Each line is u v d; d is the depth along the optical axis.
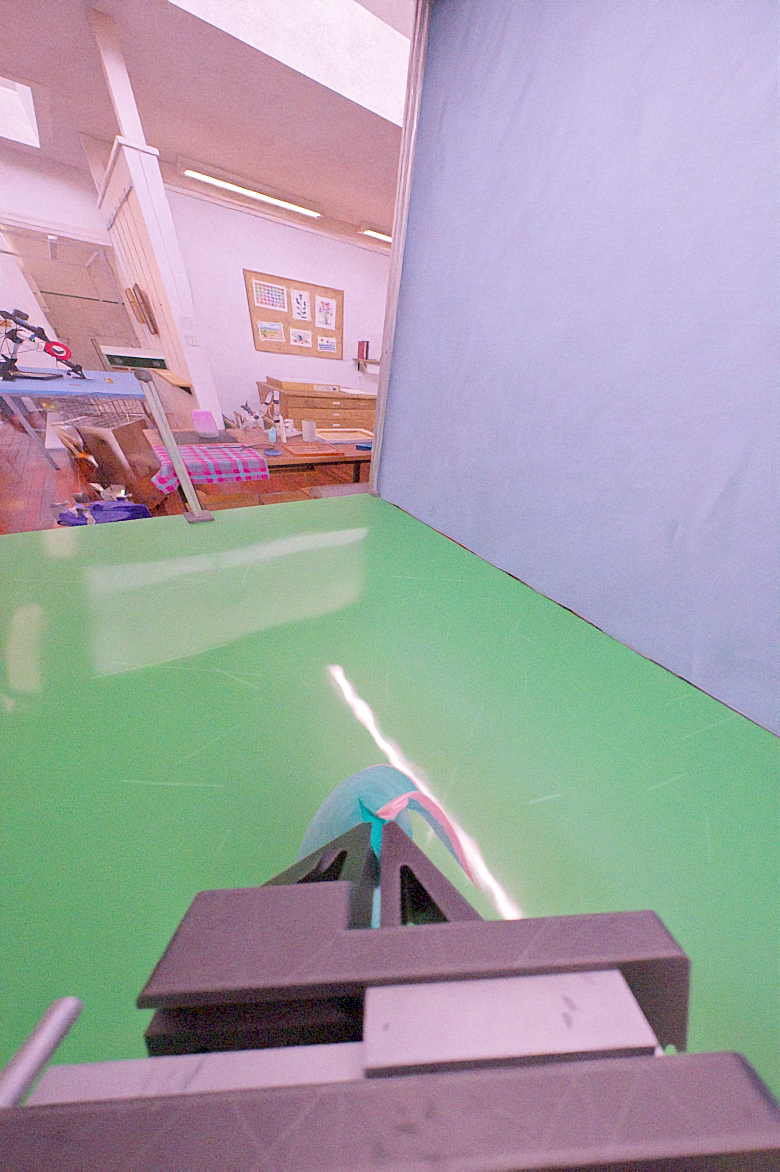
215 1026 0.053
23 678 0.439
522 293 0.538
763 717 0.501
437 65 0.513
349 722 0.438
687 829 0.376
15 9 1.531
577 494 0.596
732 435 0.413
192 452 1.505
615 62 0.373
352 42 1.668
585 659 0.585
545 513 0.660
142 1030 0.232
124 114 1.684
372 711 0.455
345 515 0.968
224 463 1.444
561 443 0.579
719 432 0.421
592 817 0.376
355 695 0.473
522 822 0.364
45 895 0.280
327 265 2.947
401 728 0.439
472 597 0.701
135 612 0.559
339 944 0.057
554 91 0.421
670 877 0.338
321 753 0.401
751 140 0.325
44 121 2.408
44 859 0.298
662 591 0.543
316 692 0.470
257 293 2.841
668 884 0.333
